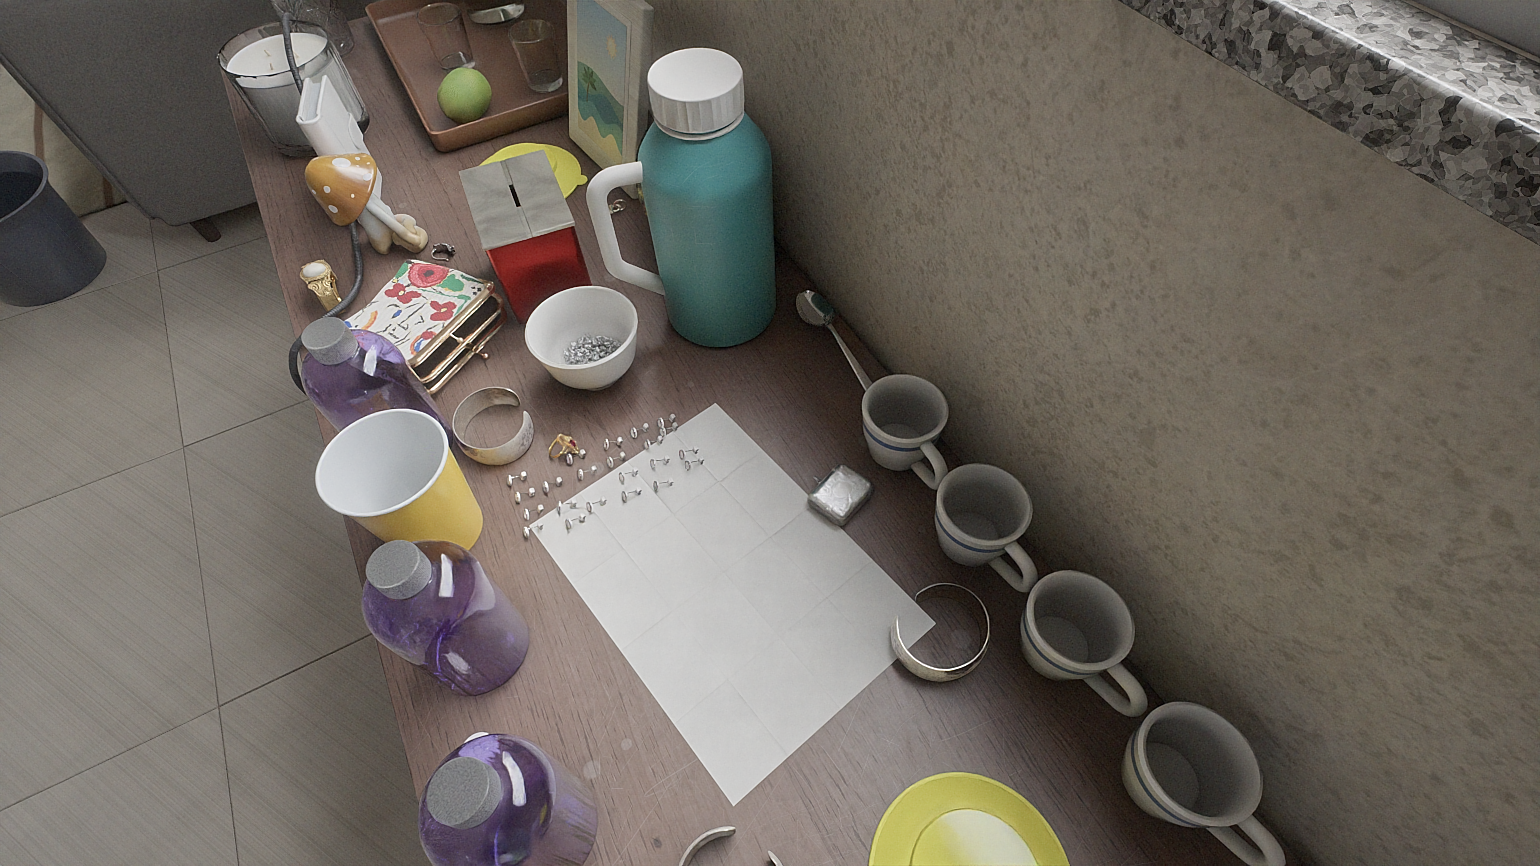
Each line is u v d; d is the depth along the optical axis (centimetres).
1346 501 30.9
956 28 39.3
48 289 178.7
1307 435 31.2
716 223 51.6
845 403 59.1
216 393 164.8
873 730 45.4
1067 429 45.2
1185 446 37.4
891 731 45.3
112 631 135.1
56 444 158.3
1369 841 38.0
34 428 160.8
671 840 42.4
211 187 178.0
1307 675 36.8
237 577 140.2
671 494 54.9
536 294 62.5
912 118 45.9
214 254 189.9
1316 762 38.8
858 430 57.7
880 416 56.2
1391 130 22.2
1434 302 25.1
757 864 41.6
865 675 47.2
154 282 184.8
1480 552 27.2
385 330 59.1
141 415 162.0
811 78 54.6
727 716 46.0
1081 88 33.9
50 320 178.4
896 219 52.4
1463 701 30.3
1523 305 23.0
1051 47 34.4
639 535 53.1
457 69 78.1
